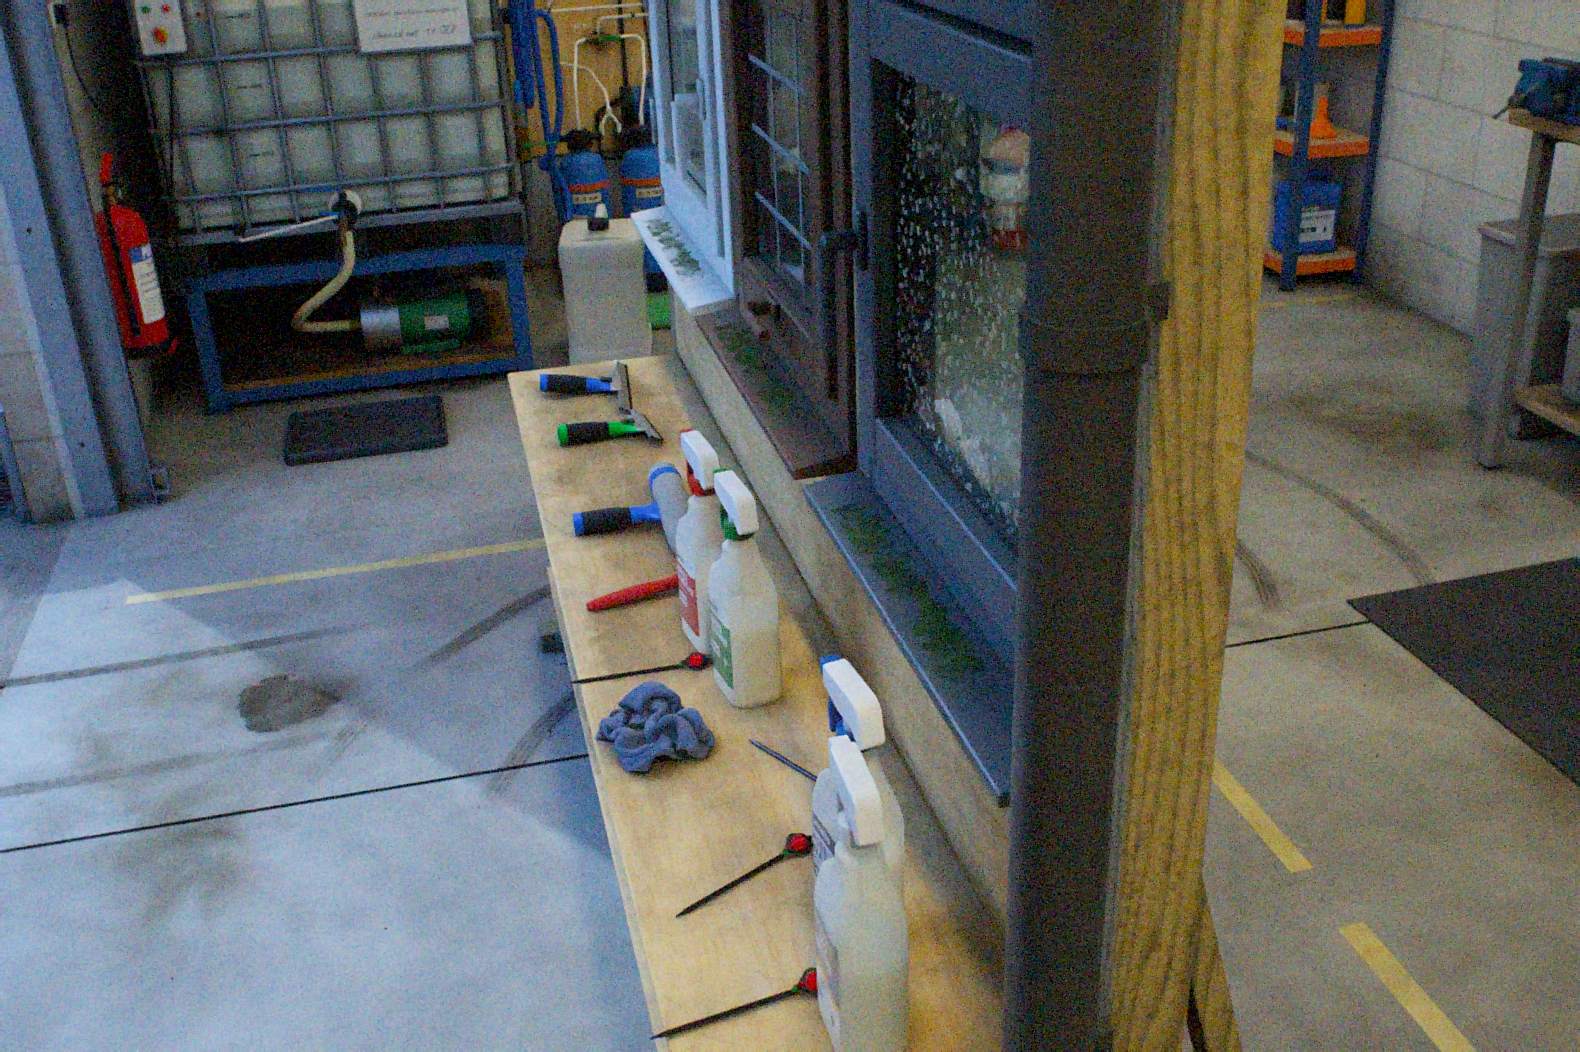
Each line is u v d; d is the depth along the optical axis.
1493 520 3.565
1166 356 0.955
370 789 2.747
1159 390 0.964
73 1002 2.267
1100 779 0.980
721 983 1.388
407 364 4.600
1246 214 0.927
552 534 2.252
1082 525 0.893
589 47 5.503
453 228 5.669
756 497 2.347
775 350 2.054
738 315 2.224
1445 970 2.229
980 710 1.263
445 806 2.694
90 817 2.694
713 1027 1.338
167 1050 2.173
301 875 2.529
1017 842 1.018
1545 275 3.760
